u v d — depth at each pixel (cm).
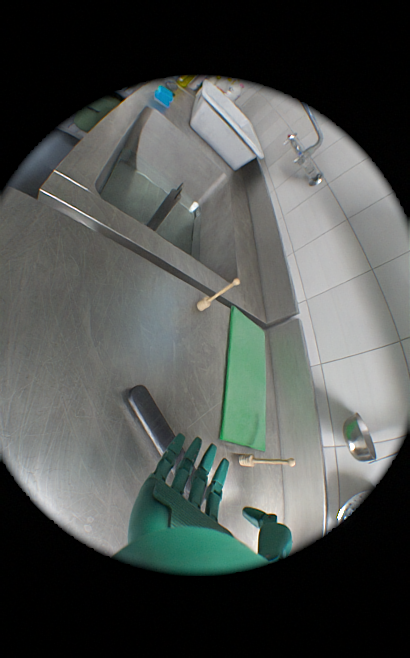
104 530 20.2
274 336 59.2
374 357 39.9
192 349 38.9
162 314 36.8
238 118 106.6
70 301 26.8
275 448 46.3
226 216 75.9
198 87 119.9
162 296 38.1
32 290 23.8
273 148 91.6
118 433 25.6
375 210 46.8
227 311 50.8
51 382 22.4
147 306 35.2
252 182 92.5
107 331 29.1
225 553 5.3
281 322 61.5
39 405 20.8
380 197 46.0
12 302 21.9
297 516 38.8
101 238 33.2
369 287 44.4
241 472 37.1
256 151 82.3
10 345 20.6
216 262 71.5
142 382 30.2
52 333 24.1
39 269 25.1
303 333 53.7
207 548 5.7
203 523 12.2
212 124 76.3
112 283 32.0
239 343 48.9
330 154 63.2
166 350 34.9
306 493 39.4
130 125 49.8
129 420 27.1
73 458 21.3
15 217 24.4
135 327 32.3
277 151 88.3
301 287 59.6
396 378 35.3
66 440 21.5
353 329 45.0
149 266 38.4
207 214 89.4
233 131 77.7
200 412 35.4
